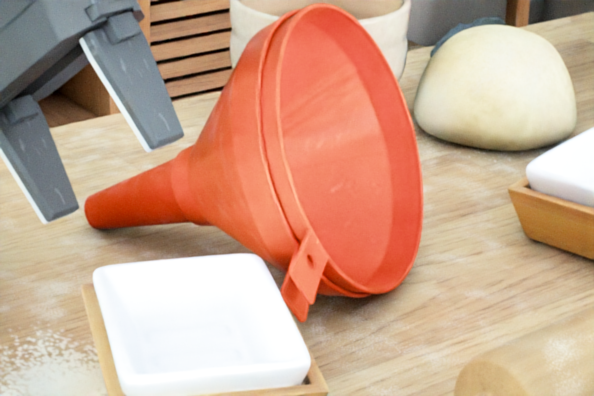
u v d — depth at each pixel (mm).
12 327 799
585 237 878
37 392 740
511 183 994
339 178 892
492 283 861
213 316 766
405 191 890
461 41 1047
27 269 861
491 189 984
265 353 717
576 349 679
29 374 755
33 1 694
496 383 667
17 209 936
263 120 764
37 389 742
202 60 2567
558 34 1292
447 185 988
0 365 763
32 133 768
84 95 2545
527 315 827
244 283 767
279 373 676
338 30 860
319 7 820
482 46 1034
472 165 1020
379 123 897
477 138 1030
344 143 894
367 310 827
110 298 726
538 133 1026
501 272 874
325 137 892
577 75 1195
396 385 755
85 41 695
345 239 872
